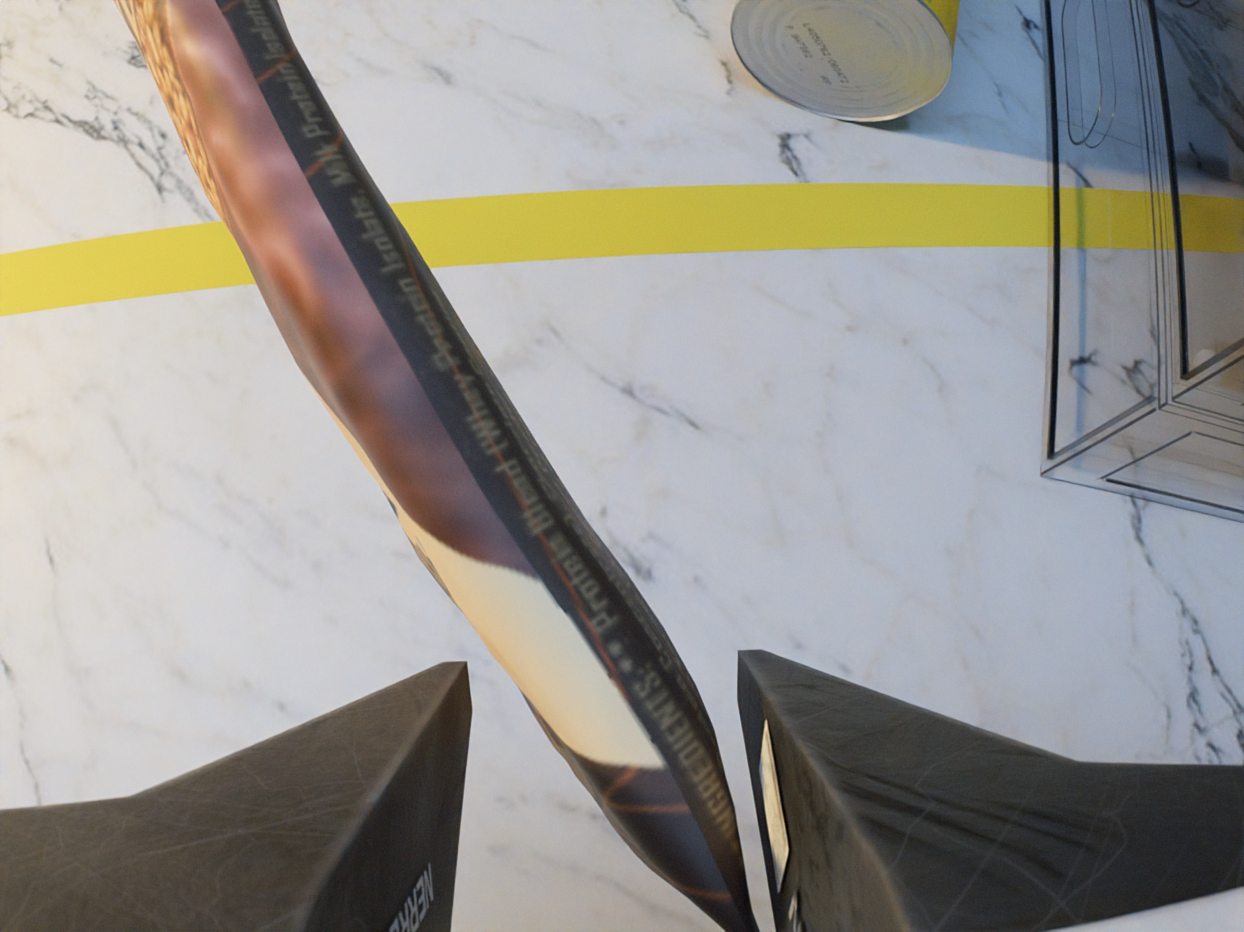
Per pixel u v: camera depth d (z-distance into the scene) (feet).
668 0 1.135
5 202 1.010
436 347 0.260
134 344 0.974
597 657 0.257
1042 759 0.189
